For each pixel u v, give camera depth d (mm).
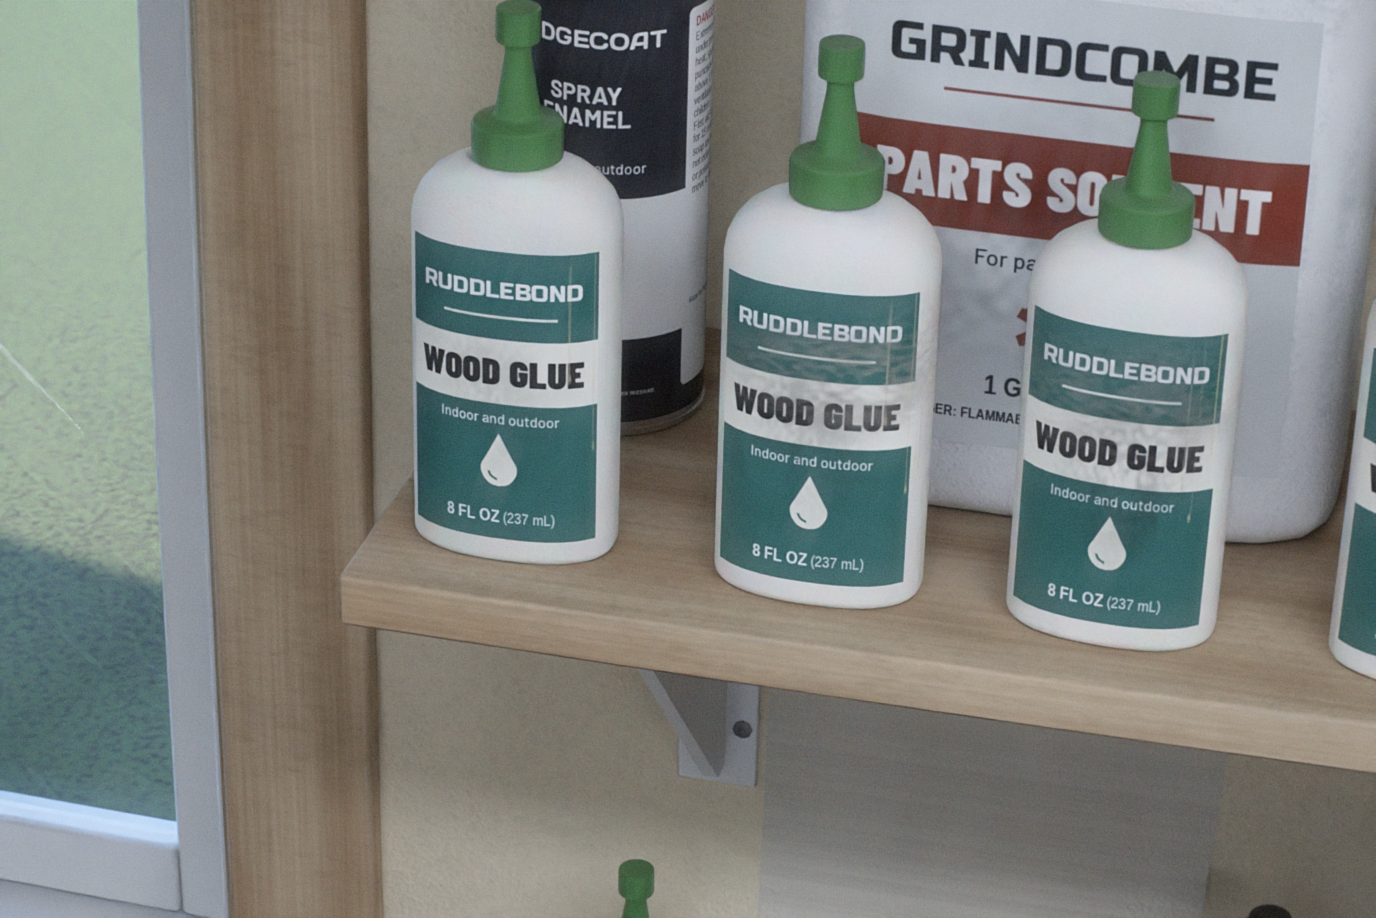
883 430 1116
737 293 1110
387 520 1194
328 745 1448
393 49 1317
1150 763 1372
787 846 1430
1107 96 1122
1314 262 1137
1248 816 1372
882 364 1105
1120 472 1098
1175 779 1372
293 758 1455
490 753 1446
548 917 1476
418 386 1155
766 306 1105
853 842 1421
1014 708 1119
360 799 1456
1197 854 1385
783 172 1301
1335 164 1122
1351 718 1094
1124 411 1089
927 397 1120
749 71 1286
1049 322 1088
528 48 1106
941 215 1154
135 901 1647
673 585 1159
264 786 1465
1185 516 1103
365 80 1320
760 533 1140
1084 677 1113
